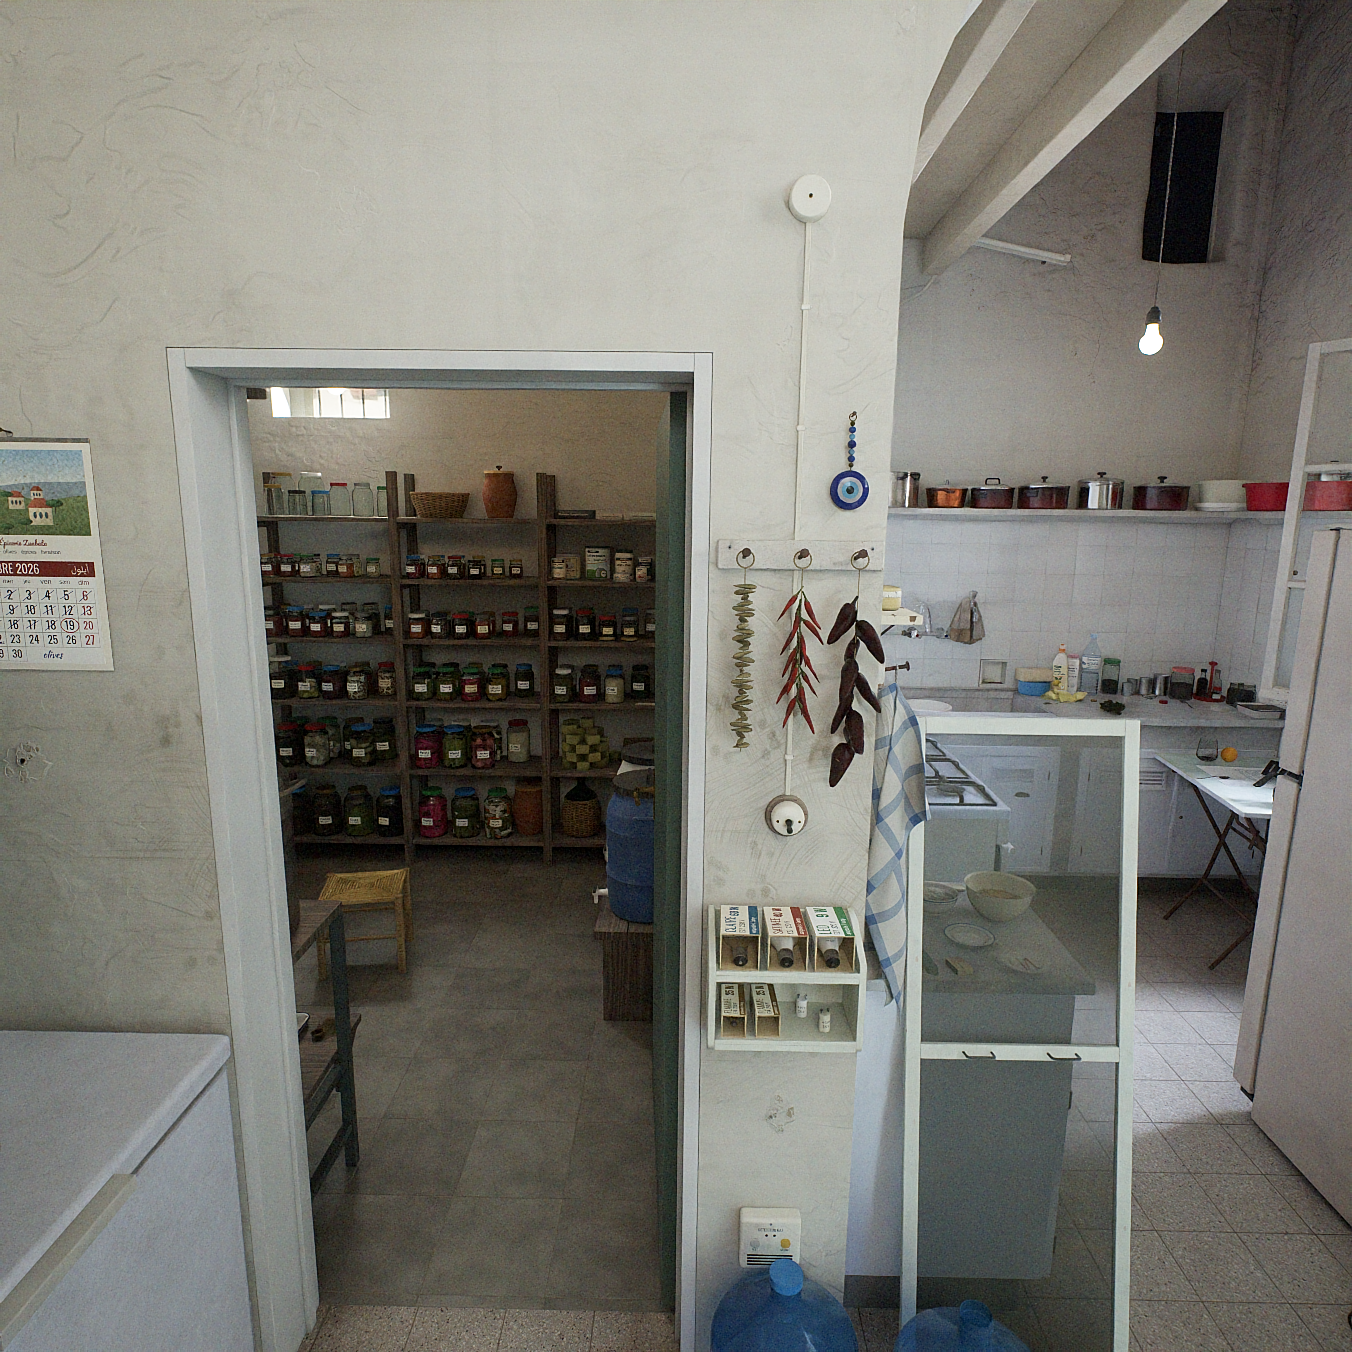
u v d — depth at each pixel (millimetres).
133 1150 1351
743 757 1555
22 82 1363
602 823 4785
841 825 1576
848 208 1380
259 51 1350
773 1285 1544
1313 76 3910
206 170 1383
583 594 4587
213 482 1530
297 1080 1896
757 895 1605
